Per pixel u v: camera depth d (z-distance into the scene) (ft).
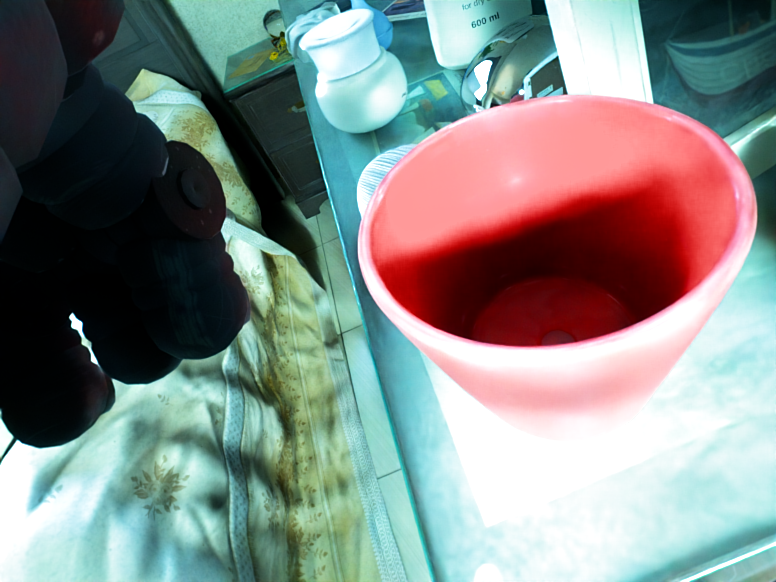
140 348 0.181
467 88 0.995
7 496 1.691
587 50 0.524
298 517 2.950
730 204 0.351
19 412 0.177
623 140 0.488
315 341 4.043
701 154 0.400
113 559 1.673
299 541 2.851
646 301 0.556
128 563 1.693
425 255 0.570
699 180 0.407
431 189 0.562
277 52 4.706
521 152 0.567
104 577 1.619
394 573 2.598
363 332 3.972
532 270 0.686
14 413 0.178
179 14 4.949
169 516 1.981
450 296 0.624
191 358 0.164
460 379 0.408
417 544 2.679
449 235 0.604
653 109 0.446
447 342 0.339
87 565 1.610
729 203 0.354
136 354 0.180
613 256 0.591
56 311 0.196
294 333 4.079
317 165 5.116
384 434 3.237
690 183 0.422
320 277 4.683
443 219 0.588
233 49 5.313
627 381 0.348
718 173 0.377
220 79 5.487
